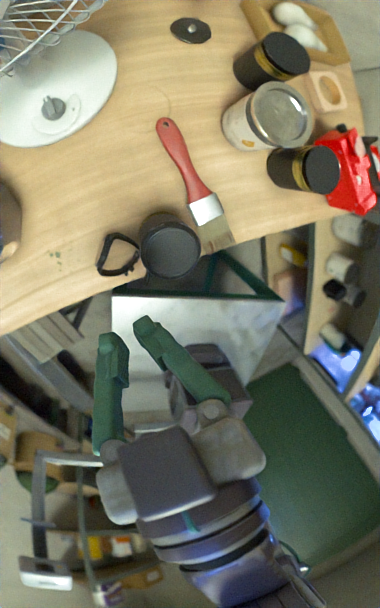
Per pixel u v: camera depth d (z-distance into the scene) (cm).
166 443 7.3
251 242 135.9
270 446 160.6
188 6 10.9
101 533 75.2
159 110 22.3
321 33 13.8
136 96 20.3
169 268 25.3
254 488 7.3
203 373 13.2
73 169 23.7
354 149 20.8
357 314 111.3
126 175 26.5
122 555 79.8
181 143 24.6
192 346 64.0
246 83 20.5
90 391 143.5
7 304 30.4
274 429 172.8
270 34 10.8
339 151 22.8
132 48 15.2
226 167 29.3
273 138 19.1
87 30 10.9
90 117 19.6
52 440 95.3
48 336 82.8
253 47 13.7
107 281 34.2
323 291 96.9
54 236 27.8
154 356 14.6
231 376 60.5
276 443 161.0
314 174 22.9
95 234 29.7
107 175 25.7
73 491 105.8
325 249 84.1
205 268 137.4
